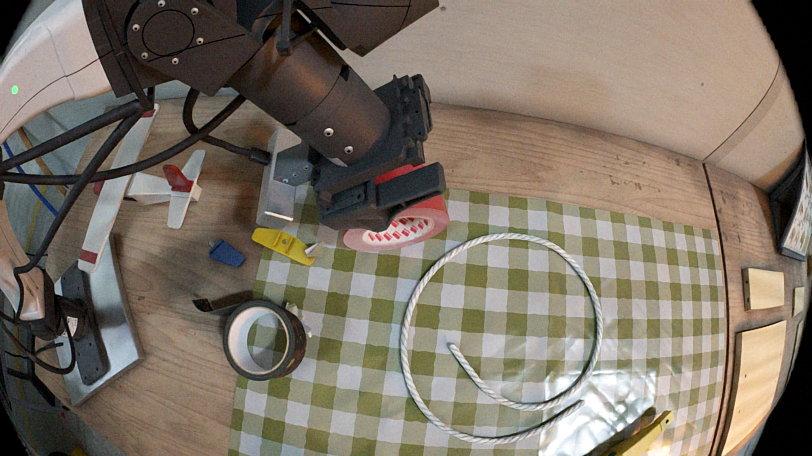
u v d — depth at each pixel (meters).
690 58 0.279
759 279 0.347
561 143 0.463
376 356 0.365
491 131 0.471
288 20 0.115
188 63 0.110
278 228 0.269
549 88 0.419
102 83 0.098
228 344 0.327
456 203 0.430
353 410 0.344
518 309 0.379
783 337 0.283
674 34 0.261
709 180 0.441
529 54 0.372
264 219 0.253
